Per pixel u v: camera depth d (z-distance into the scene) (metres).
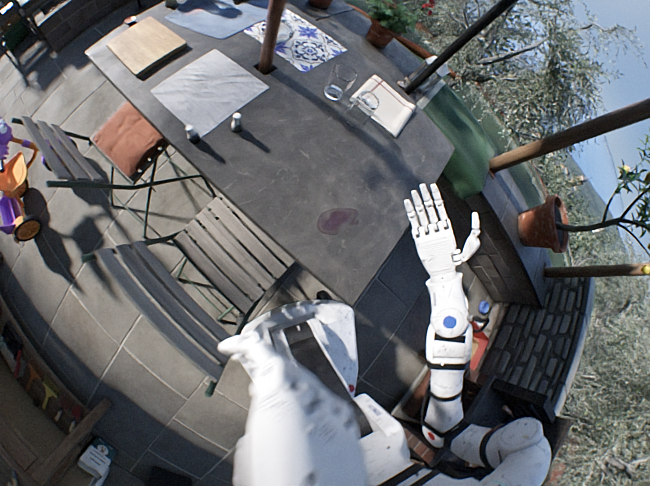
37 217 0.726
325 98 0.637
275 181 0.571
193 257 0.736
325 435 0.084
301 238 0.580
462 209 1.377
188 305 0.535
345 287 0.604
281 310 0.985
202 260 0.746
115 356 0.935
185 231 0.744
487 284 1.762
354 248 0.621
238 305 0.771
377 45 0.984
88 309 0.905
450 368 0.402
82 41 0.838
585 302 1.003
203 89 0.523
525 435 0.226
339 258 0.606
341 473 0.072
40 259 0.786
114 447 0.794
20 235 0.638
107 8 0.839
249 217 0.549
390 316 1.489
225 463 1.045
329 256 0.598
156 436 0.932
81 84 0.892
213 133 0.529
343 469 0.075
